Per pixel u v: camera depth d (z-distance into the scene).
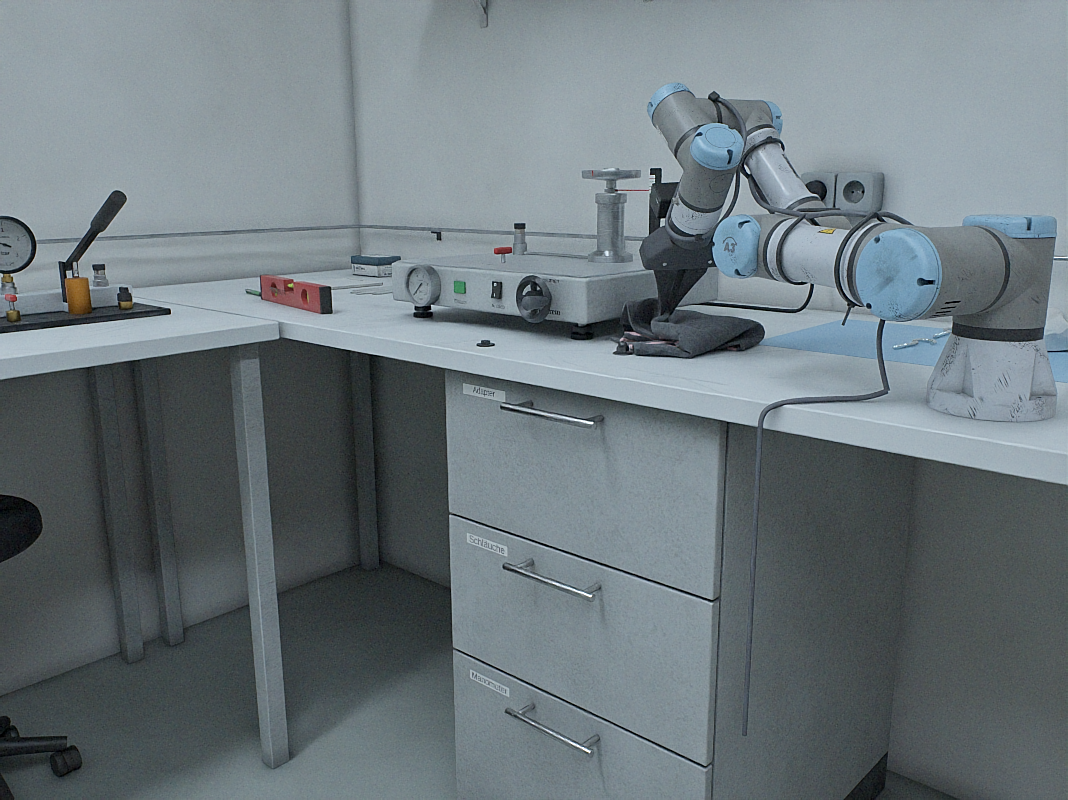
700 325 1.387
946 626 1.737
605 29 2.013
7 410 2.075
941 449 0.937
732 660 1.258
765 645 1.326
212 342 1.597
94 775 1.866
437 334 1.537
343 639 2.412
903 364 1.267
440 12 2.334
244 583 2.595
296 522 2.693
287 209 2.517
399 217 2.574
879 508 1.569
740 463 1.192
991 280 0.920
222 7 2.299
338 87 2.576
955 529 1.694
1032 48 1.479
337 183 2.621
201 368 2.403
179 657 2.326
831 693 1.536
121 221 2.197
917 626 1.775
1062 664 1.610
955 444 0.927
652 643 1.277
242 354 1.688
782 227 1.076
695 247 1.271
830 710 1.544
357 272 2.486
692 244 1.266
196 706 2.109
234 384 1.715
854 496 1.482
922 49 1.589
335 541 2.807
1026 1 1.473
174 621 2.377
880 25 1.629
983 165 1.557
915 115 1.616
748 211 1.861
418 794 1.802
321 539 2.768
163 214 2.268
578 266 1.578
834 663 1.526
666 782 1.305
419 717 2.060
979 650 1.703
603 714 1.365
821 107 1.724
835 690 1.547
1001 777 1.717
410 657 2.319
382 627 2.475
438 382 2.585
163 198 2.262
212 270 2.384
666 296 1.382
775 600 1.328
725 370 1.235
